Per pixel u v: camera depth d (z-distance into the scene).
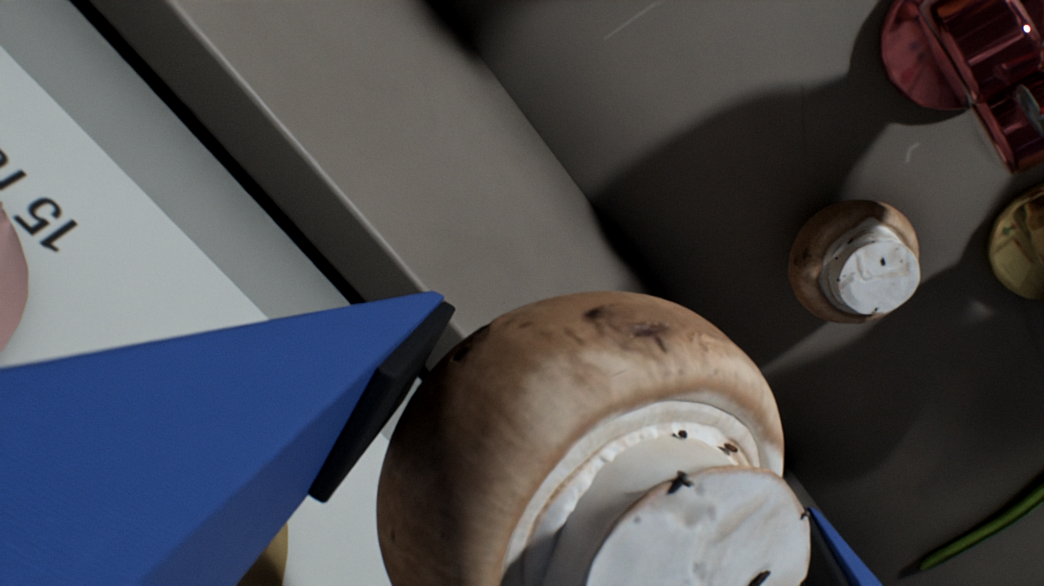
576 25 0.318
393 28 0.278
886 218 0.316
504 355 0.086
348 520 0.183
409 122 0.258
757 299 0.367
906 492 0.410
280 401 0.054
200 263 0.182
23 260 0.144
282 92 0.211
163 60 0.200
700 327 0.093
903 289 0.312
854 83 0.312
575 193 0.345
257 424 0.050
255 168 0.212
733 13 0.306
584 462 0.085
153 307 0.167
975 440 0.387
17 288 0.141
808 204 0.340
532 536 0.083
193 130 0.211
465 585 0.082
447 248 0.242
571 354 0.084
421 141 0.258
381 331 0.079
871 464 0.404
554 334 0.087
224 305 0.182
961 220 0.333
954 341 0.362
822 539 0.098
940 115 0.313
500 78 0.334
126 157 0.190
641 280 0.362
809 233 0.321
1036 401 0.371
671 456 0.085
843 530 0.430
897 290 0.313
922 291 0.352
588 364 0.084
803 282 0.324
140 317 0.163
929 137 0.318
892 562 0.436
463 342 0.093
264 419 0.051
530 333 0.088
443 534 0.082
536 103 0.337
